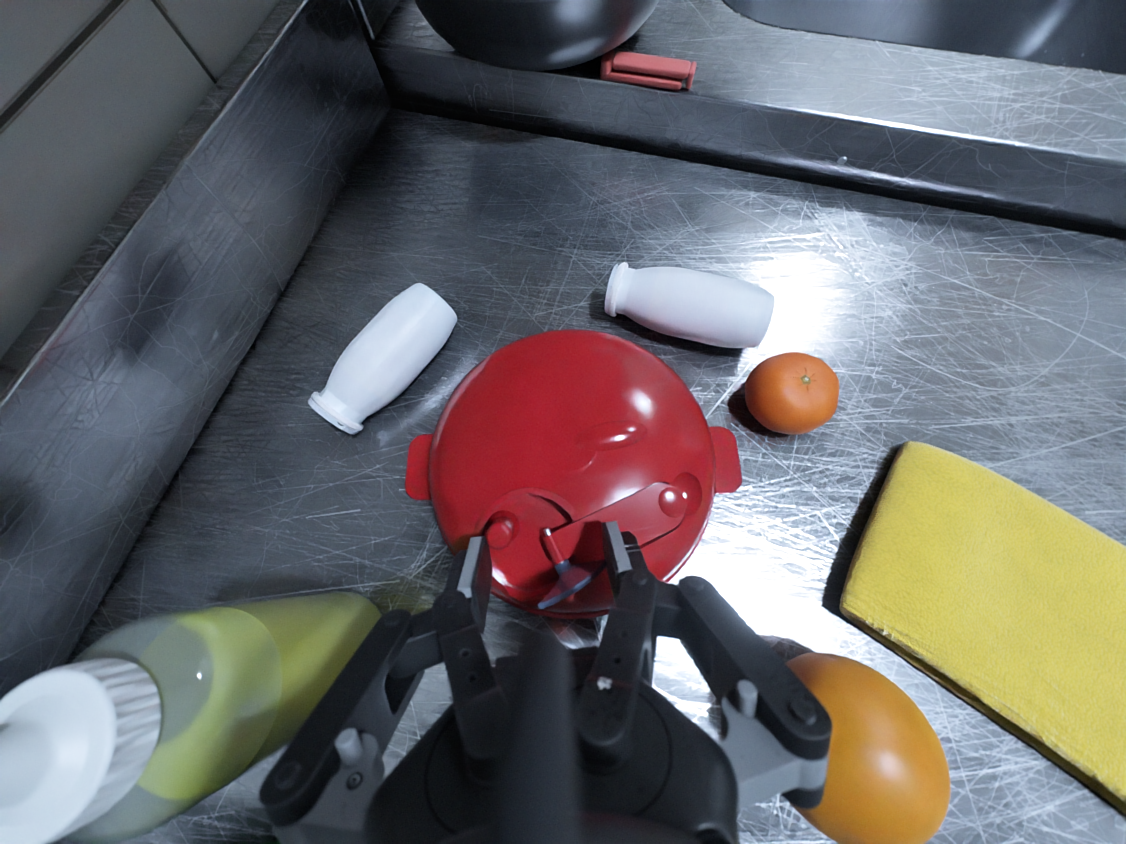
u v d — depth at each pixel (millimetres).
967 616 217
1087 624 217
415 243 335
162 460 268
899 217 324
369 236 339
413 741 227
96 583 250
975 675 211
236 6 259
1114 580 222
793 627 237
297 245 324
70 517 229
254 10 270
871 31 517
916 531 230
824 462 266
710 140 340
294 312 319
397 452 280
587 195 343
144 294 235
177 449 276
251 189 278
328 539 264
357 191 355
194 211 248
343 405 258
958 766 214
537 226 335
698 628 144
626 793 90
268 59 266
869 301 301
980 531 228
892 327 294
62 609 236
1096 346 283
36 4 184
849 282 307
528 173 354
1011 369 281
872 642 233
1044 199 309
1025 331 289
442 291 319
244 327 299
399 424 286
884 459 265
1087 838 203
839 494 259
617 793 90
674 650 236
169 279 245
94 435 229
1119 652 213
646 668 131
